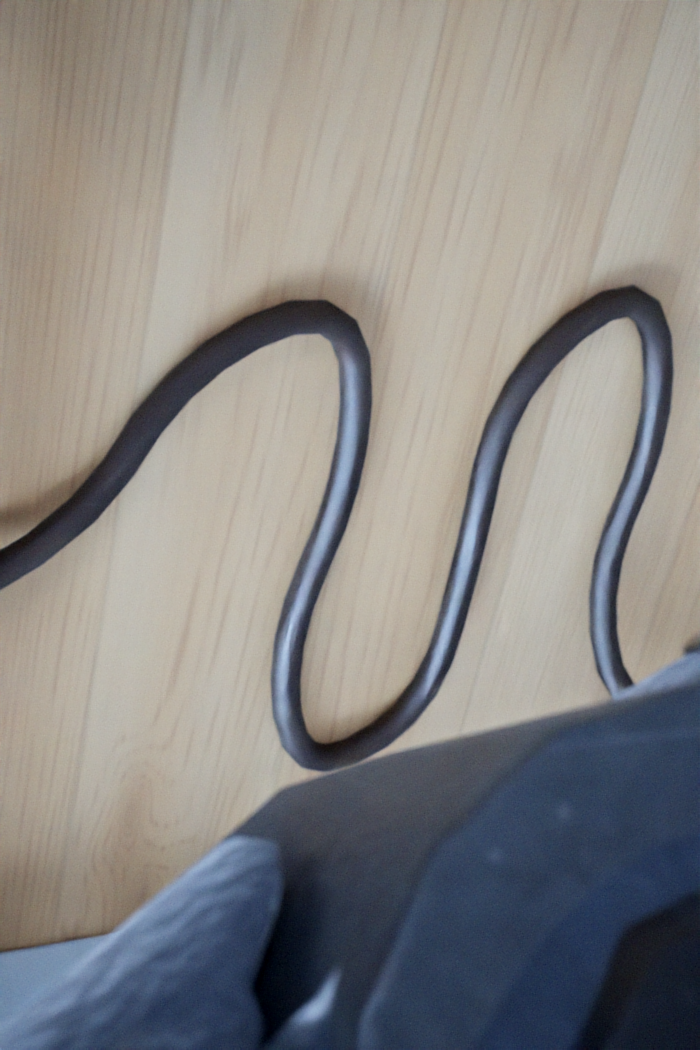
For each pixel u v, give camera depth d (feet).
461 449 1.173
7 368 0.982
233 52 0.944
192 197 0.978
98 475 1.029
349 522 1.162
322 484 1.133
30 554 1.022
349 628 1.214
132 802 1.207
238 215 0.998
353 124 1.001
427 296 1.091
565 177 1.092
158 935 0.164
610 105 1.078
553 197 1.096
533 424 1.192
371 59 0.985
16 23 0.882
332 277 1.050
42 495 1.038
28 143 0.918
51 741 1.143
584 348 1.176
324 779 0.203
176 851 1.253
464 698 1.309
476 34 1.008
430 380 1.129
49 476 1.033
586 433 1.220
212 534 1.113
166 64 0.930
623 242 1.142
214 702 1.192
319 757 1.242
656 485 1.281
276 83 0.965
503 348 1.143
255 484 1.108
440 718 1.308
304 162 1.000
